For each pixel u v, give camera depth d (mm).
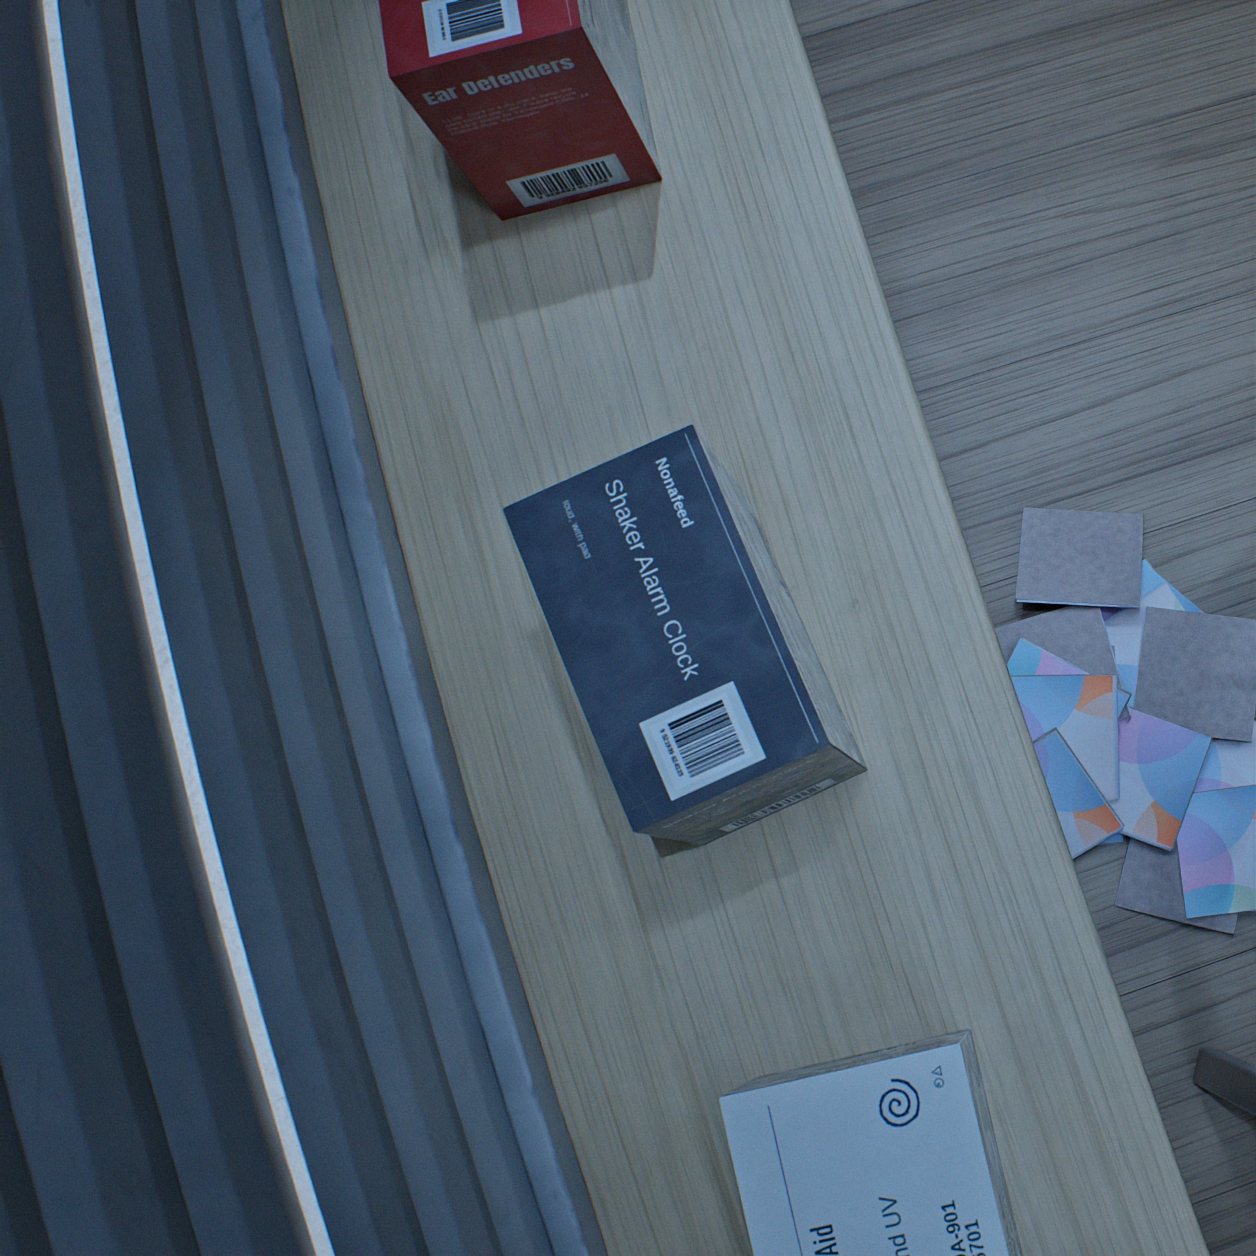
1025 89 1460
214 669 654
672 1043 871
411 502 907
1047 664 1327
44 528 565
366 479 871
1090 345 1424
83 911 510
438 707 876
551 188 920
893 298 1417
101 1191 464
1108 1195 877
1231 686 1356
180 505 665
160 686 627
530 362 926
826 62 1449
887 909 893
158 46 776
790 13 976
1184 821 1336
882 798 902
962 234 1432
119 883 546
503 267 934
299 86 942
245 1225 544
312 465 842
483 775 885
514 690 895
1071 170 1450
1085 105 1462
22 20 636
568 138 872
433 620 897
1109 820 1320
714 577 765
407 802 831
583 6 792
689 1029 873
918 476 934
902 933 891
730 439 928
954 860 900
